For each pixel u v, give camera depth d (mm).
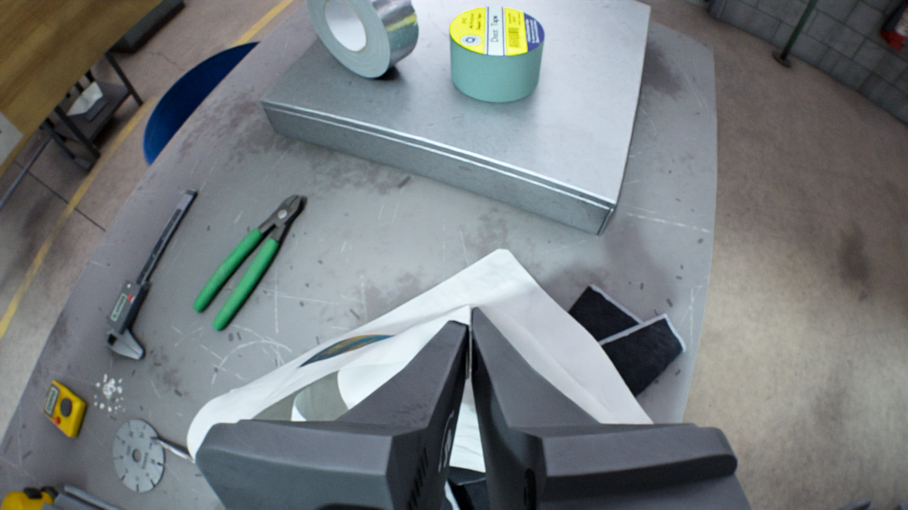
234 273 443
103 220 1583
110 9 341
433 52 486
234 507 53
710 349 1234
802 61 2012
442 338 103
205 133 551
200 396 379
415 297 424
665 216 457
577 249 442
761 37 2082
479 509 327
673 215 457
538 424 70
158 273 447
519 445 61
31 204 1690
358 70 465
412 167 468
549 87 451
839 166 1589
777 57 1985
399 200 477
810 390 1120
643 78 568
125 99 1824
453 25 410
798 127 1708
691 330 394
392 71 472
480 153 408
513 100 440
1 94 255
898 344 1140
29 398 365
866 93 1864
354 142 470
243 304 426
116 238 475
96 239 1536
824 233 1411
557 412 73
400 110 440
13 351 1275
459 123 427
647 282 421
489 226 458
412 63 477
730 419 1119
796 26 1749
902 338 1148
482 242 449
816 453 1011
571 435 50
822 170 1574
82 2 301
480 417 102
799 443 1040
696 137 513
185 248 461
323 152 516
